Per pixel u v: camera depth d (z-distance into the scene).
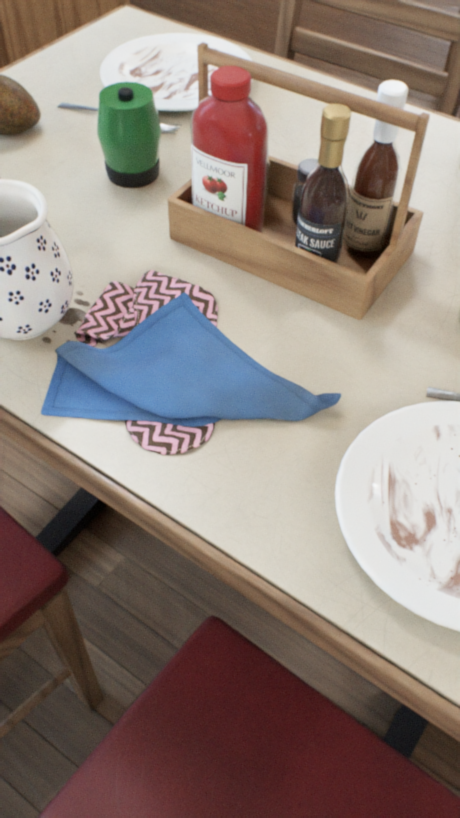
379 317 0.798
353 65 1.499
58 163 0.972
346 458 0.656
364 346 0.771
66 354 0.724
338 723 0.823
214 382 0.712
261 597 0.607
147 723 0.815
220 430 0.700
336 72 2.683
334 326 0.789
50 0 2.448
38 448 0.698
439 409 0.693
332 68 2.701
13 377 0.738
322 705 0.835
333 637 0.578
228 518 0.640
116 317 0.787
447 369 0.752
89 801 0.766
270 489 0.659
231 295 0.817
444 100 1.428
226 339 0.772
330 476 0.669
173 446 0.681
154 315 0.776
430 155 0.994
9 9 2.335
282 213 0.898
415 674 0.558
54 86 1.096
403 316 0.799
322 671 1.323
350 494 0.634
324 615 0.587
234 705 0.831
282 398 0.714
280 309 0.804
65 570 0.942
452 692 0.550
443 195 0.938
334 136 0.690
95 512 1.499
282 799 0.770
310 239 0.771
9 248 0.663
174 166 0.971
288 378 0.742
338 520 0.640
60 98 1.075
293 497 0.654
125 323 0.769
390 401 0.725
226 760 0.793
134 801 0.766
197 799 0.768
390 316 0.799
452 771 1.222
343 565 0.614
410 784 0.785
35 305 0.710
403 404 0.722
